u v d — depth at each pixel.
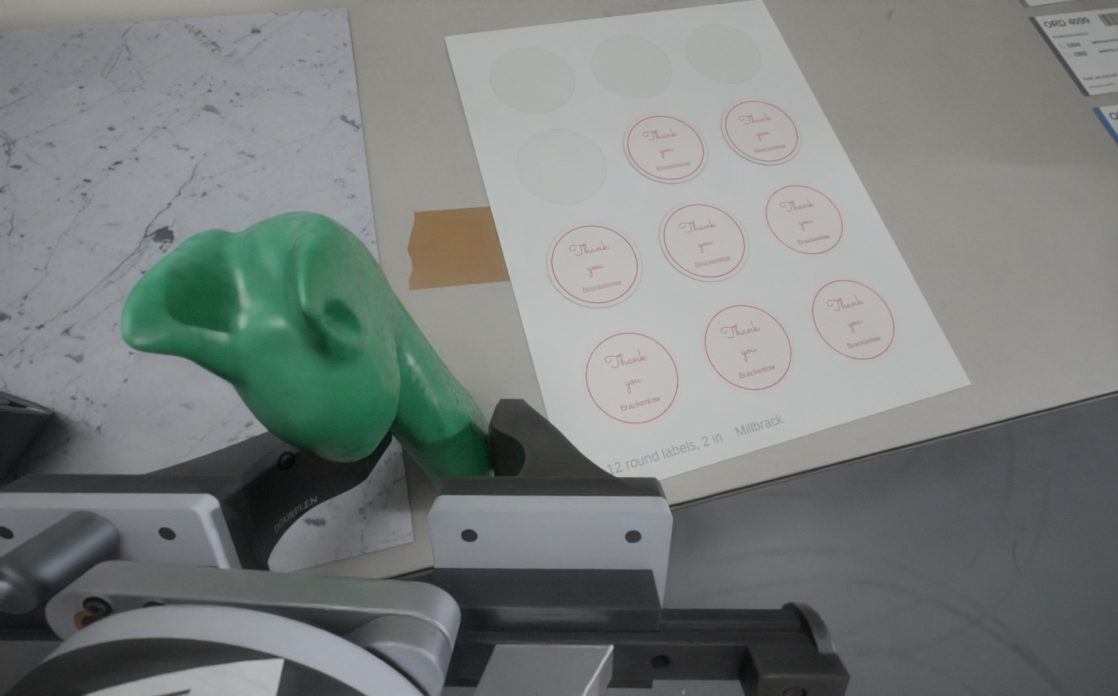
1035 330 0.228
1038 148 0.267
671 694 0.944
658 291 0.214
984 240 0.242
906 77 0.275
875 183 0.247
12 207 0.196
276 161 0.215
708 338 0.209
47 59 0.220
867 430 0.203
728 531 1.054
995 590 1.070
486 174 0.225
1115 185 0.264
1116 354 0.228
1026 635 1.046
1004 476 1.159
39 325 0.182
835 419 0.203
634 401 0.197
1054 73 0.288
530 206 0.222
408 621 0.055
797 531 1.069
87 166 0.205
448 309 0.202
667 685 0.948
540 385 0.195
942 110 0.269
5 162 0.202
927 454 1.157
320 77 0.232
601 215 0.224
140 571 0.058
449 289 0.205
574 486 0.078
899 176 0.250
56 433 0.171
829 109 0.261
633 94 0.250
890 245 0.235
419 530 0.174
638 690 0.941
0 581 0.061
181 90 0.222
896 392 0.210
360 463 0.132
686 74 0.258
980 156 0.261
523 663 0.066
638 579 0.074
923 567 1.071
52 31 0.225
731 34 0.271
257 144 0.217
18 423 0.148
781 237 0.230
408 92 0.236
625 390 0.198
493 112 0.237
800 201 0.238
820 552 1.059
